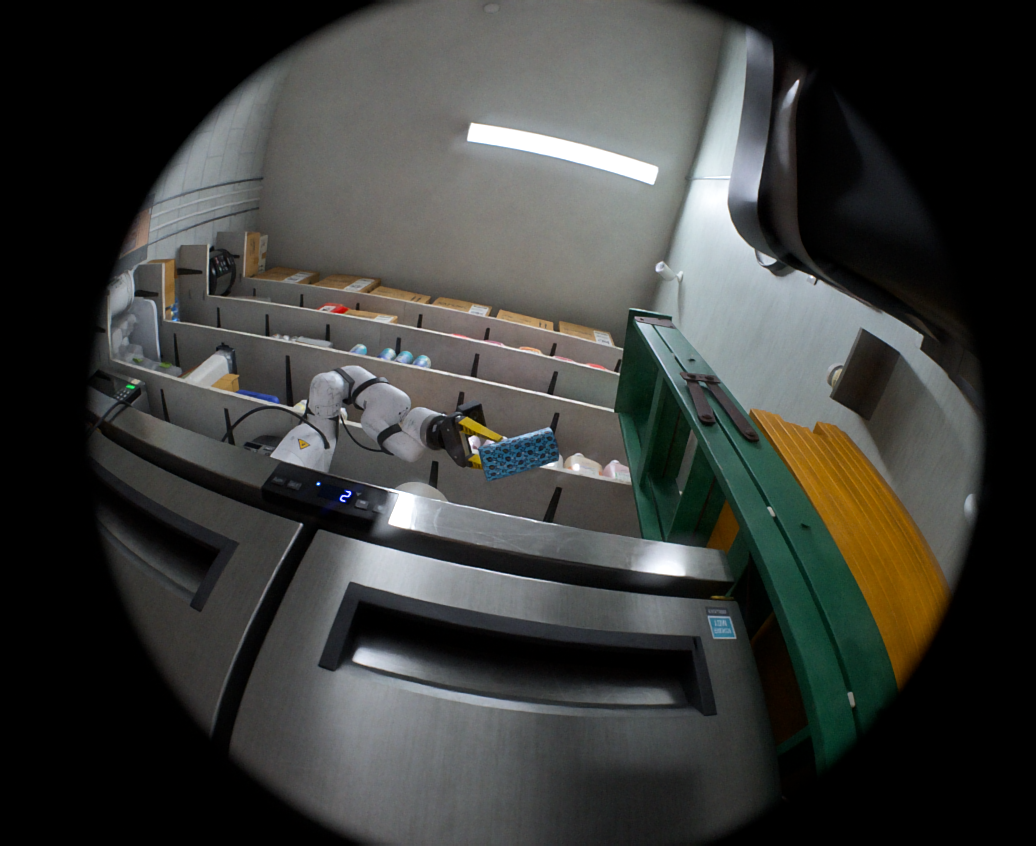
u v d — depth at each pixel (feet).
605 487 4.414
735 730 0.896
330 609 1.000
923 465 1.936
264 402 4.044
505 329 7.979
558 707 0.957
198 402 4.044
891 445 2.313
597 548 1.440
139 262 4.185
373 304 7.752
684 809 0.671
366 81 6.543
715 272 5.986
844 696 0.807
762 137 0.843
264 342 5.310
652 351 3.349
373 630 1.095
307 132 7.096
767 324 4.381
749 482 1.794
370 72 6.417
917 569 1.378
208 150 5.002
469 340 6.716
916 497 1.951
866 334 2.442
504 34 6.053
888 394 2.410
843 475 2.014
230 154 5.876
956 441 1.612
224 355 4.832
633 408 4.847
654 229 8.354
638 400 4.780
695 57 6.038
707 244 6.407
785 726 1.420
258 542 1.093
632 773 0.776
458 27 5.895
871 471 2.197
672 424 3.557
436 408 5.800
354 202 8.133
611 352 8.143
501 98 6.959
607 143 7.429
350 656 0.967
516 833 0.596
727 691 1.019
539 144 7.285
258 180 7.495
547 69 6.560
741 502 1.665
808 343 3.568
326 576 1.085
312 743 0.662
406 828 0.545
